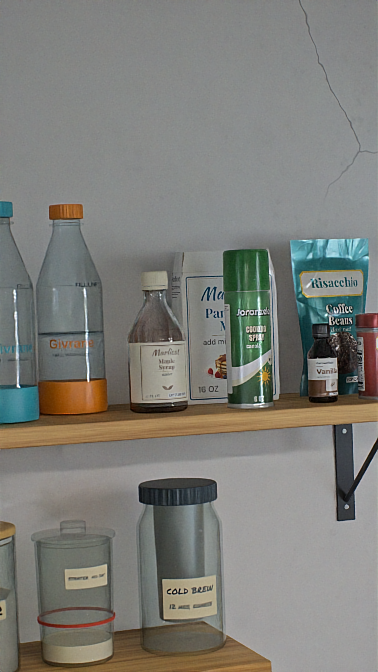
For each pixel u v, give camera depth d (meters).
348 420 1.744
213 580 1.756
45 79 1.848
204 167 1.928
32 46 1.841
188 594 1.739
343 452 2.004
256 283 1.736
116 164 1.884
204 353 1.832
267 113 1.959
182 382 1.731
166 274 1.744
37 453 1.854
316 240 1.909
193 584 1.740
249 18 1.947
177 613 1.739
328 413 1.735
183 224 1.919
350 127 2.004
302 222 1.980
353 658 2.021
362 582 2.024
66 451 1.868
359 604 2.023
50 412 1.743
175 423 1.665
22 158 1.840
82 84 1.866
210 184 1.931
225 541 1.949
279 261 1.969
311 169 1.984
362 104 2.009
